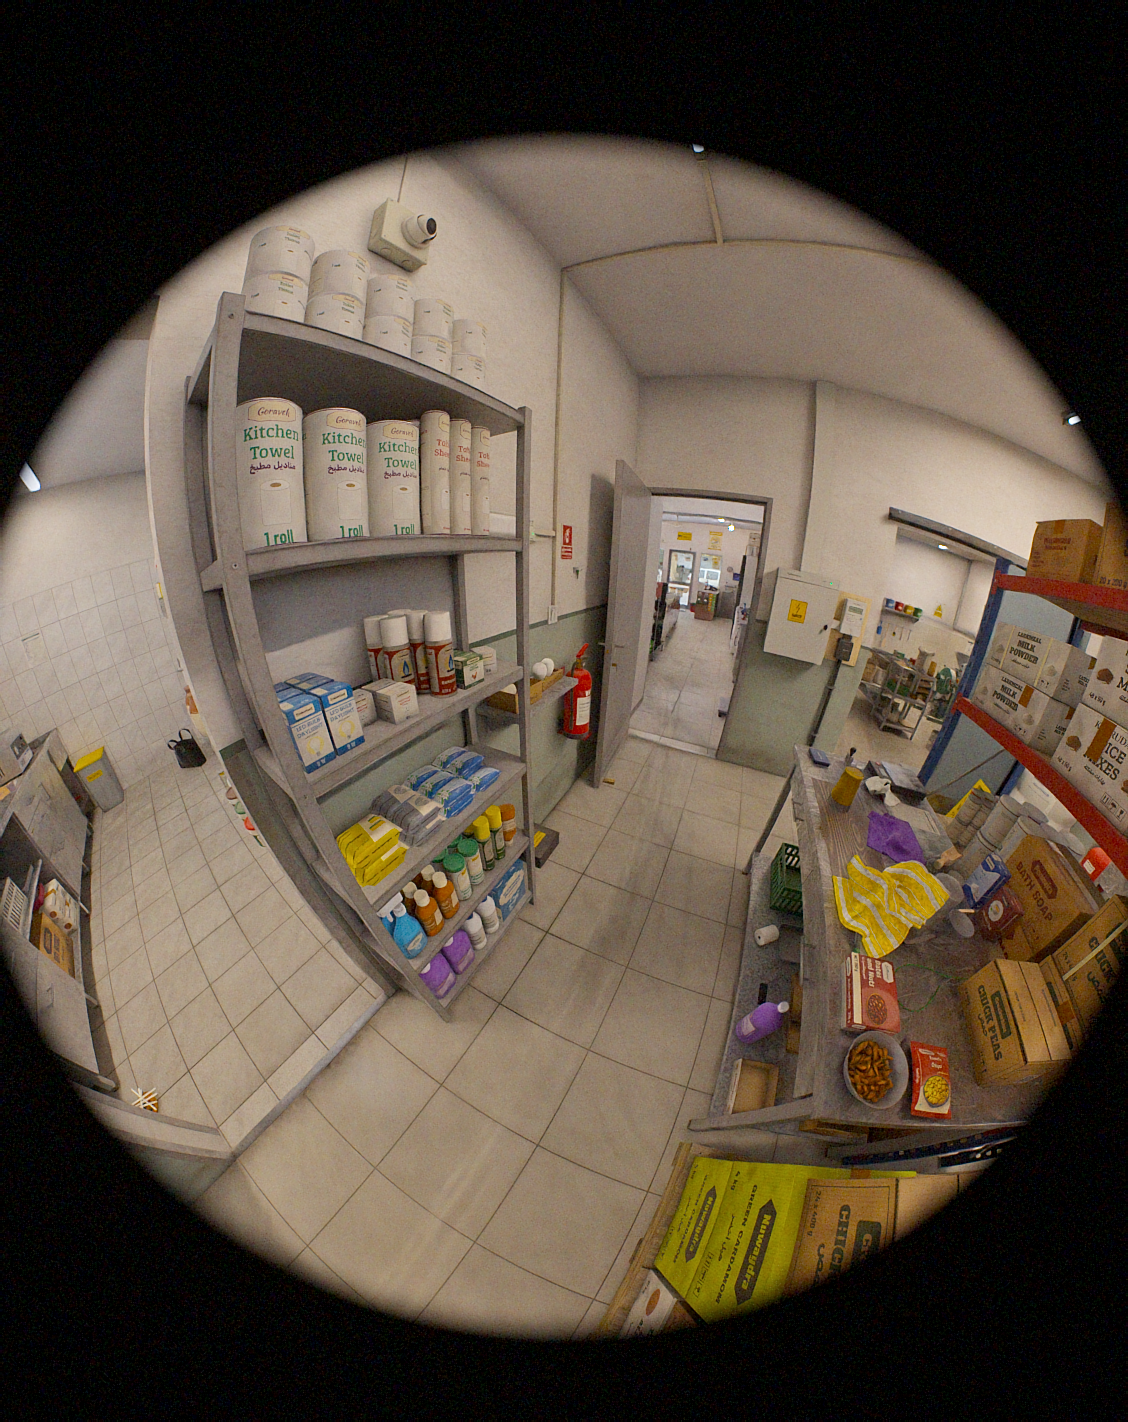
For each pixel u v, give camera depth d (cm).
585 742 246.8
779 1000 92.5
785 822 207.4
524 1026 104.9
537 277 64.6
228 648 44.4
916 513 127.8
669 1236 31.8
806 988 58.1
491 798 99.6
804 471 154.9
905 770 106.4
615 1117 74.6
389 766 93.1
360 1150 54.1
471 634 111.4
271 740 39.0
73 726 127.0
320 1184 39.1
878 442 119.8
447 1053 92.2
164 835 152.4
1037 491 65.5
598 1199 49.5
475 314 57.6
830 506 157.4
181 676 227.1
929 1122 17.2
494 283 54.8
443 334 38.1
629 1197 49.5
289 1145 46.8
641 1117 73.9
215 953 100.5
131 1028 50.3
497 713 120.4
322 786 48.8
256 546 32.2
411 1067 85.1
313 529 40.5
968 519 107.6
